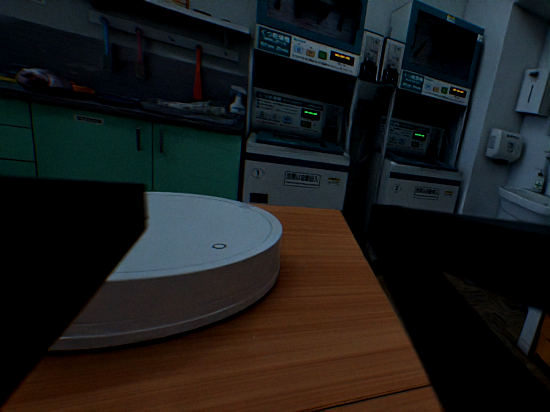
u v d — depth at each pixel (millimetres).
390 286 77
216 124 1750
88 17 1808
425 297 66
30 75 1443
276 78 2197
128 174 1658
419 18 2380
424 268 73
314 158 1929
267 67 2215
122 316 389
